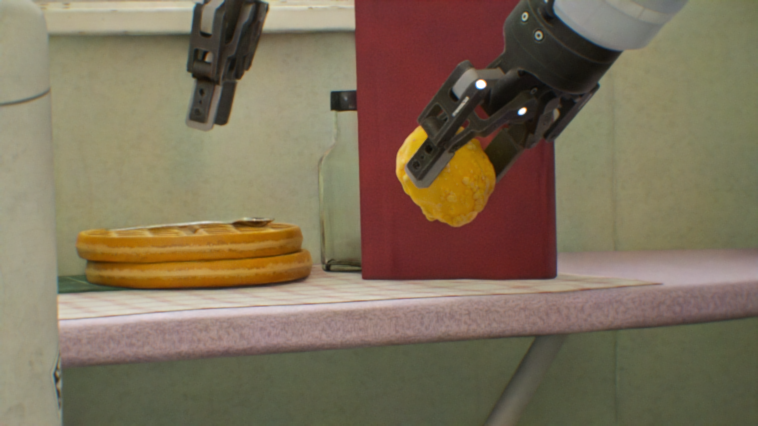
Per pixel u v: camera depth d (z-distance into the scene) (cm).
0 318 77.7
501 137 156.8
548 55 145.2
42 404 80.2
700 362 208.0
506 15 165.1
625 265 178.8
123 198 188.0
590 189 203.2
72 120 186.2
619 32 142.7
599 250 203.8
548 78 146.0
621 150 204.1
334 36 193.9
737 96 208.1
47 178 81.0
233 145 191.2
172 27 185.2
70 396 187.2
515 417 178.4
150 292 163.8
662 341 206.5
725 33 207.3
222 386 191.8
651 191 205.4
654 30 144.2
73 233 186.7
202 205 190.5
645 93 204.7
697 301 160.4
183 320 146.4
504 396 178.8
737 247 208.8
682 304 159.8
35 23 80.1
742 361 209.6
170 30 185.2
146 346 145.2
